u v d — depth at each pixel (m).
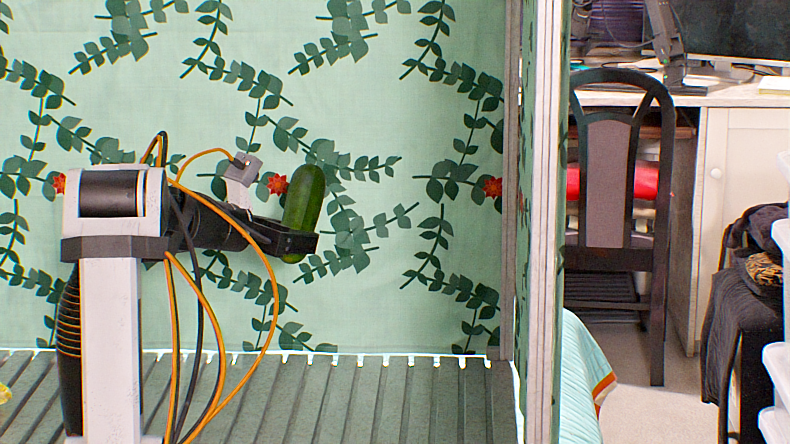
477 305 2.177
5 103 2.126
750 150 4.425
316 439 1.939
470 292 2.172
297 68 2.095
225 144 2.127
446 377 2.114
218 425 1.954
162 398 2.064
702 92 4.383
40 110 2.124
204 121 2.119
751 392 3.633
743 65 4.891
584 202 4.258
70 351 1.864
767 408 3.647
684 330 4.666
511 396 2.046
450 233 2.147
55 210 2.165
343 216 2.149
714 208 4.475
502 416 1.980
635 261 4.305
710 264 4.525
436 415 2.013
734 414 4.180
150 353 2.209
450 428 1.943
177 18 2.081
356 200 2.142
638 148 5.027
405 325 2.195
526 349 1.836
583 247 4.317
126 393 1.350
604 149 4.176
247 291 2.188
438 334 2.193
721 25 4.641
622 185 4.214
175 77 2.106
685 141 4.687
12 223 2.177
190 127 2.124
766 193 4.459
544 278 1.222
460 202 2.133
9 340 2.230
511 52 2.050
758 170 4.440
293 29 2.080
